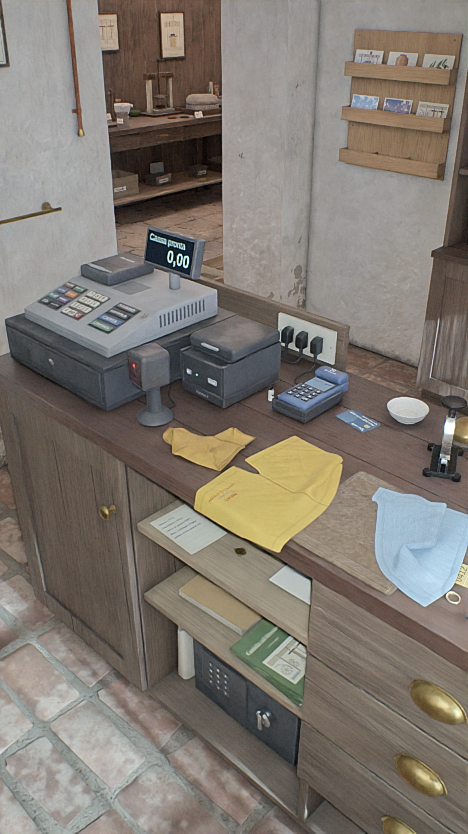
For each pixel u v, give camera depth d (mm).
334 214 3825
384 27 3231
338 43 3422
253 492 1326
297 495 1307
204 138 7064
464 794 1143
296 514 1265
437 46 3085
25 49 2444
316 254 4013
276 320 1830
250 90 3609
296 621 1375
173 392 1663
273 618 1391
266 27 3397
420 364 3400
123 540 1639
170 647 1918
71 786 1793
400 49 3206
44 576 2104
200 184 6577
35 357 1715
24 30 2416
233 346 1561
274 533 1222
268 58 3457
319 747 1394
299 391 1584
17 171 2592
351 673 1230
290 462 1411
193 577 1793
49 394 1654
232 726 1819
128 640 1835
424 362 3379
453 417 1384
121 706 2002
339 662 1242
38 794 1773
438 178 3322
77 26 2553
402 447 1463
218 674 1784
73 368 1607
